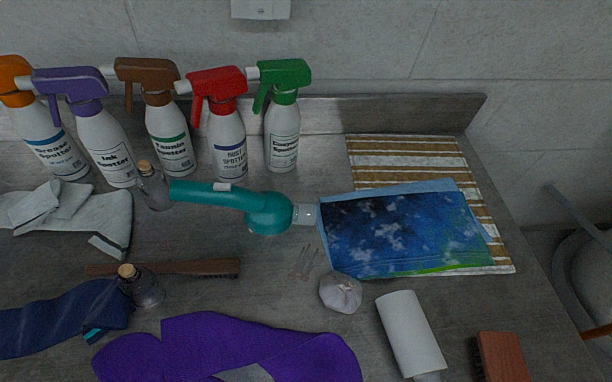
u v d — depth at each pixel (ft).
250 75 1.436
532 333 1.563
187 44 1.639
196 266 1.526
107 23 1.517
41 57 1.614
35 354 1.352
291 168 1.984
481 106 2.143
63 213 1.673
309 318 1.519
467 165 2.126
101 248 1.618
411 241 1.731
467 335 1.533
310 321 1.512
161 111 1.546
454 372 1.440
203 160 1.991
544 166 2.903
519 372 1.380
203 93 1.396
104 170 1.704
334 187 1.956
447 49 1.824
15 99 1.413
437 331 1.533
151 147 2.015
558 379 1.457
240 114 1.977
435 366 1.289
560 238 3.636
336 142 2.165
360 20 1.634
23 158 1.893
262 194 1.658
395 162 2.088
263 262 1.655
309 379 1.358
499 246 1.803
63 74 1.309
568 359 1.509
